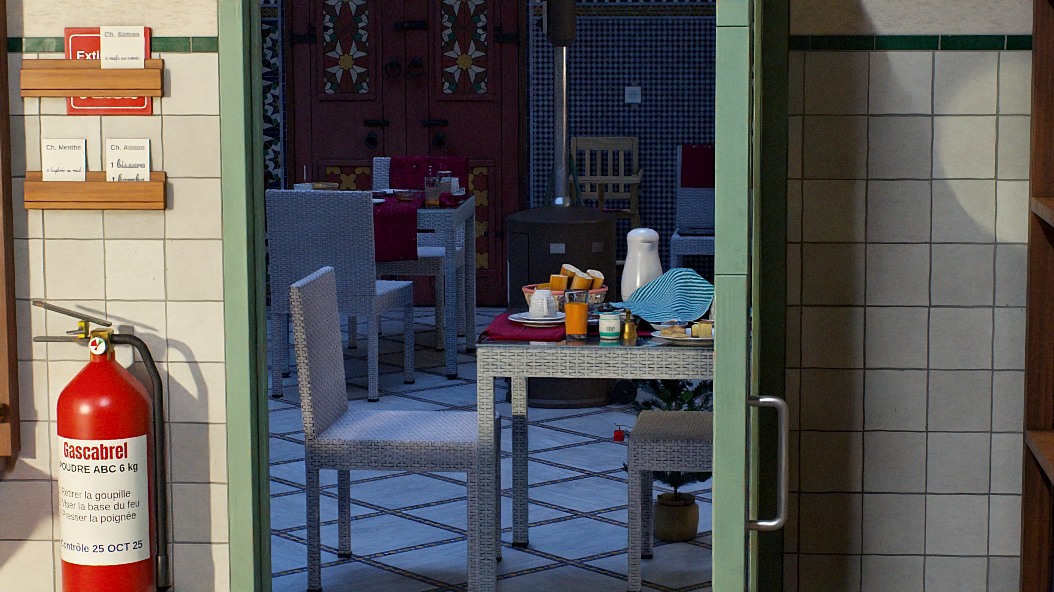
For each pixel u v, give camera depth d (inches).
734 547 112.91
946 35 141.01
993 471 144.21
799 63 142.01
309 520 258.10
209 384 147.90
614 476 321.23
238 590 149.46
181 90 145.59
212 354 147.62
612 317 250.58
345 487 274.51
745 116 110.15
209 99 145.51
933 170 142.13
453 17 486.23
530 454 336.71
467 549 256.23
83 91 145.39
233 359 147.51
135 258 147.25
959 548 145.02
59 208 146.51
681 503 282.46
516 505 280.13
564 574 267.25
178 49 145.27
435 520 294.87
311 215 377.94
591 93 485.47
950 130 141.73
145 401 144.45
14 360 148.14
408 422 266.18
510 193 490.02
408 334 396.37
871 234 142.97
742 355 111.65
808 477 145.28
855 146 142.36
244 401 147.80
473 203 426.09
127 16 145.40
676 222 483.57
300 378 256.05
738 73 109.92
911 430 144.33
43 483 149.72
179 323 147.55
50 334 148.39
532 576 266.41
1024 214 141.99
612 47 483.85
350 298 379.01
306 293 257.41
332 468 256.82
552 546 280.80
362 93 490.00
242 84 145.17
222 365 147.66
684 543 282.03
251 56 147.00
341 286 380.38
